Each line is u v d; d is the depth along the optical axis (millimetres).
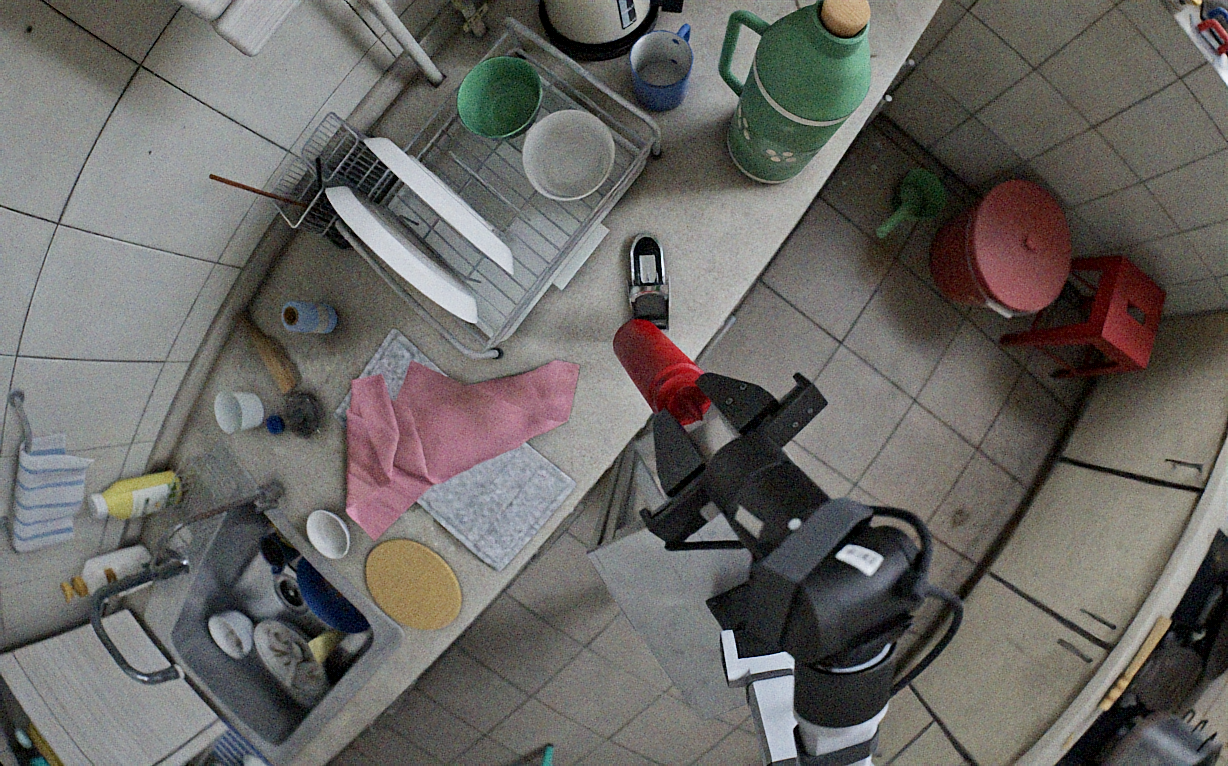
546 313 725
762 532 271
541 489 674
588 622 1328
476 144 766
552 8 718
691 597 634
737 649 501
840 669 209
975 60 1153
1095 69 882
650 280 733
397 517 659
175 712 420
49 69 246
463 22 805
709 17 814
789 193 762
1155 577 684
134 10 314
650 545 649
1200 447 802
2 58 186
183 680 518
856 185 1595
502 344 716
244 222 636
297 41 549
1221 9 590
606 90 661
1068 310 1524
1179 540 690
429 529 659
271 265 723
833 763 203
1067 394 1468
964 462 1431
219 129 508
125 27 314
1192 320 1076
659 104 751
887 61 806
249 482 654
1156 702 522
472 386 697
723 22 812
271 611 770
